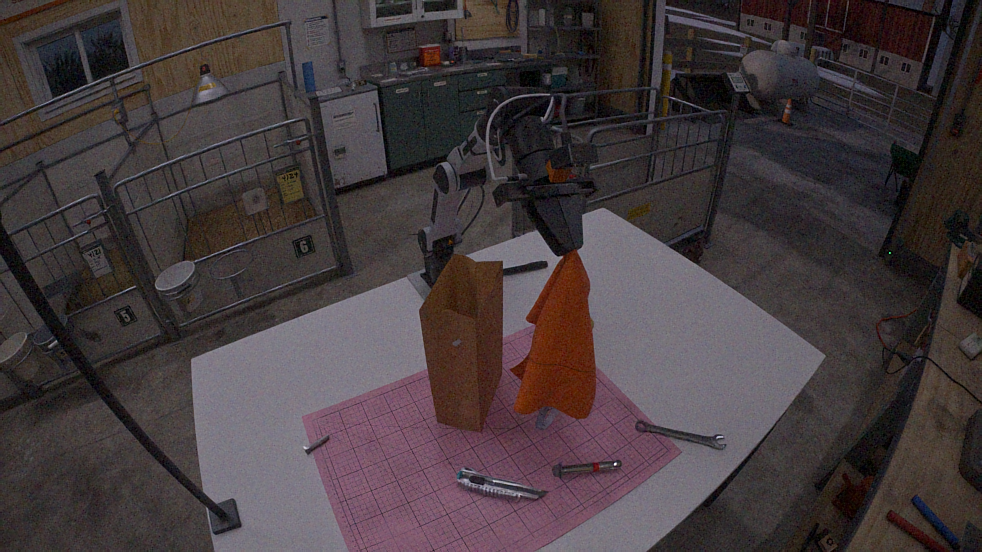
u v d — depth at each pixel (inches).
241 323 89.53
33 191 81.75
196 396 32.44
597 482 26.73
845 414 61.71
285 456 28.45
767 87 232.73
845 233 117.05
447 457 28.90
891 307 84.79
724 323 38.81
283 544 22.65
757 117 238.53
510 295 43.52
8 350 54.68
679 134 191.73
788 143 196.82
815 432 60.09
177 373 76.04
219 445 28.57
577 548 23.00
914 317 60.05
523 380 24.53
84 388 69.43
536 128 21.42
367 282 101.08
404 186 143.84
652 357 35.98
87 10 76.14
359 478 27.29
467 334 25.17
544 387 24.43
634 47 171.13
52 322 11.94
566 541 23.47
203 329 87.65
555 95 21.87
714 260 104.84
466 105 148.11
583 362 23.64
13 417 59.00
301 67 129.91
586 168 76.36
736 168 158.76
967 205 73.04
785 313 86.66
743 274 99.55
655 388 33.19
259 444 29.10
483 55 164.08
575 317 22.30
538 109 22.31
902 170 134.42
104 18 82.74
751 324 38.40
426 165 156.24
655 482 26.33
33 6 64.99
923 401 24.65
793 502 50.46
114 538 44.33
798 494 51.35
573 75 193.08
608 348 37.17
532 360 23.90
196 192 128.57
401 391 33.84
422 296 43.16
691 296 42.39
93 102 91.73
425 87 136.32
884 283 93.51
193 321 84.49
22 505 43.75
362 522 24.52
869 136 245.90
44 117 82.47
